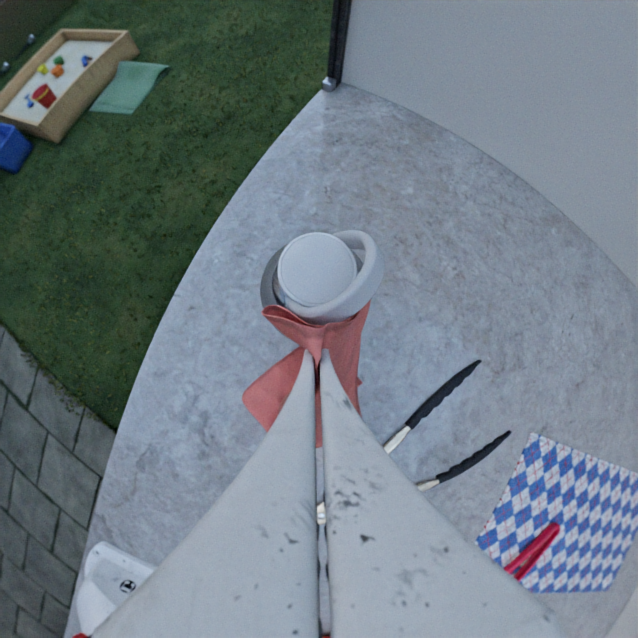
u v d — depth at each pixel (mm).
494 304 327
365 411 306
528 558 292
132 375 1059
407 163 339
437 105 316
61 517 940
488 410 314
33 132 1066
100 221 1093
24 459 954
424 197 335
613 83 147
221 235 315
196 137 1179
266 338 308
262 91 1228
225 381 301
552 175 306
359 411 305
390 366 312
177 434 291
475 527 298
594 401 326
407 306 320
